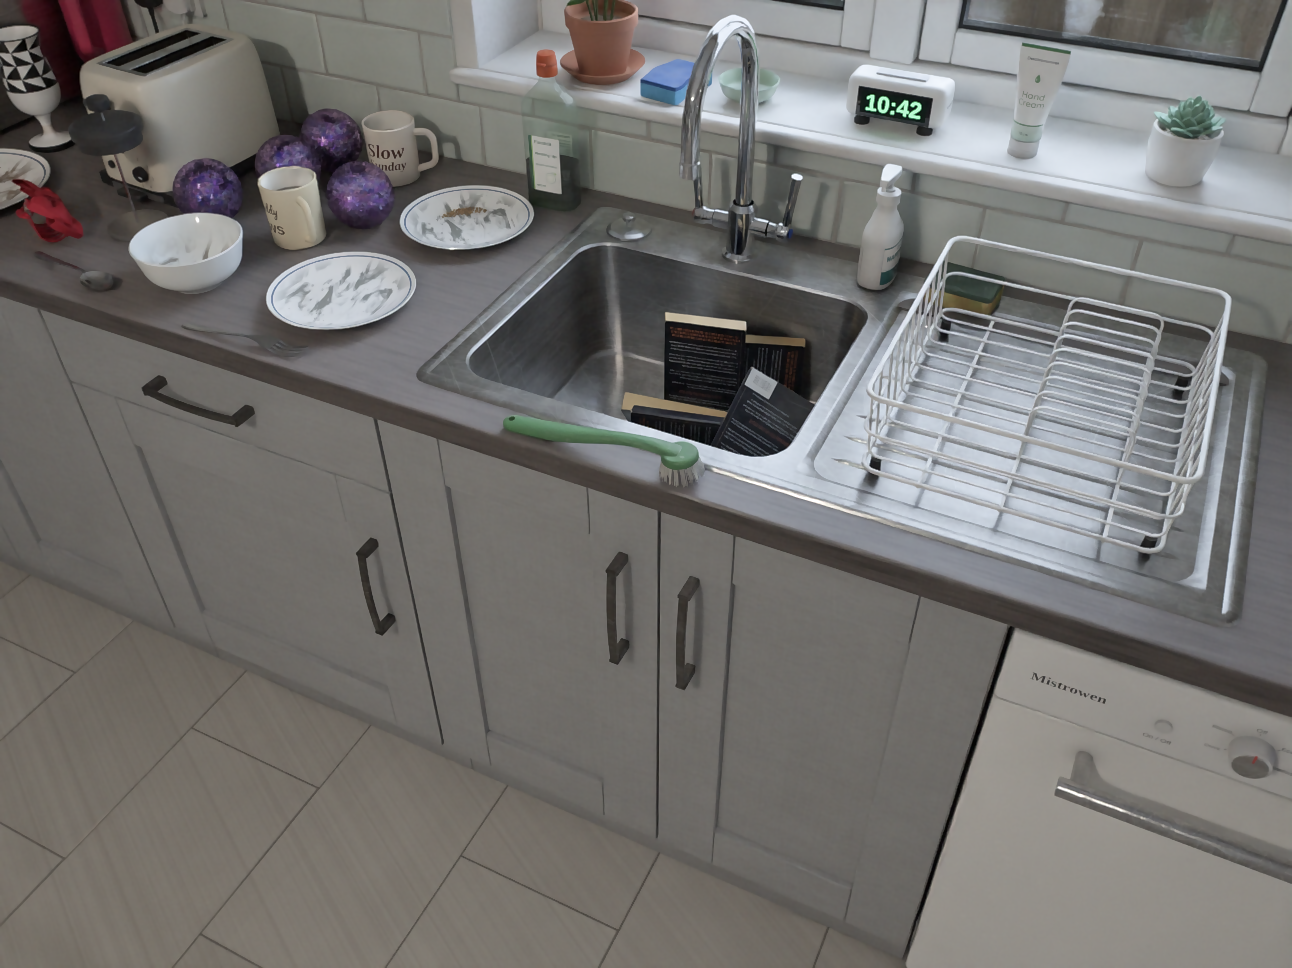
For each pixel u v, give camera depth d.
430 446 1.383
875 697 1.307
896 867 1.479
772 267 1.565
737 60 1.727
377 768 2.008
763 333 1.591
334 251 1.613
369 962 1.737
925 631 1.189
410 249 1.616
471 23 1.680
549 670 1.590
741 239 1.555
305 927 1.781
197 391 1.545
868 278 1.503
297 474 1.558
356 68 1.821
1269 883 1.180
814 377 1.593
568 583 1.444
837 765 1.420
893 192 1.445
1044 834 1.296
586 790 1.732
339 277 1.545
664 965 1.730
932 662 1.213
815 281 1.535
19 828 1.921
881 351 1.415
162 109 1.624
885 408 1.324
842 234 1.604
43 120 1.863
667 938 1.763
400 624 1.681
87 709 2.113
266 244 1.630
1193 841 1.108
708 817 1.617
